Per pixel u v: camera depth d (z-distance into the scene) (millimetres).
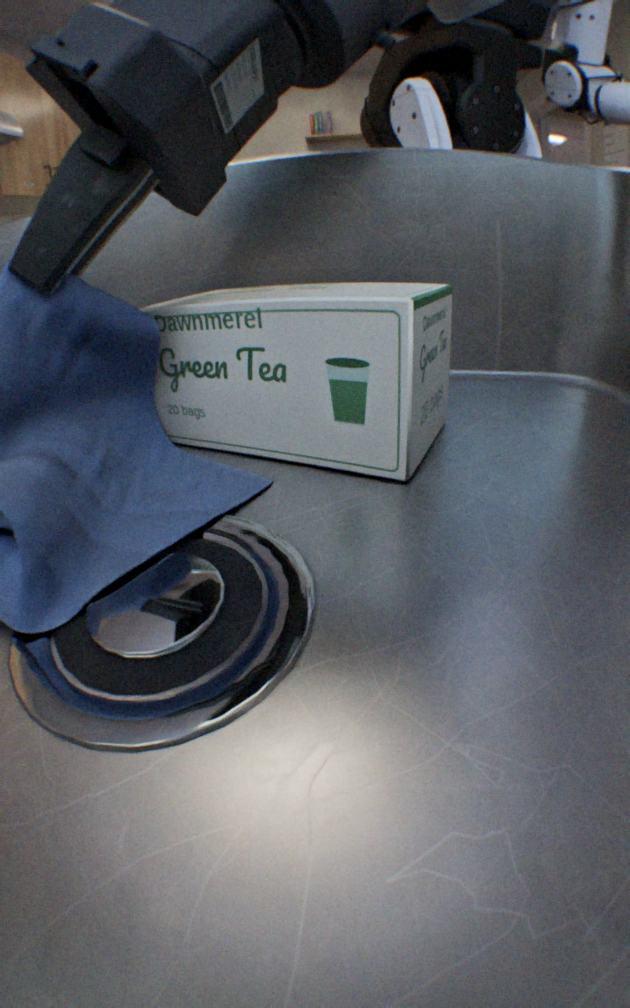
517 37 332
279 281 263
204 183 149
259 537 140
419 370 150
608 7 299
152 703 89
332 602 115
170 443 205
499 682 89
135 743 80
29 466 131
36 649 102
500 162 213
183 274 263
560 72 413
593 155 1945
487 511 146
